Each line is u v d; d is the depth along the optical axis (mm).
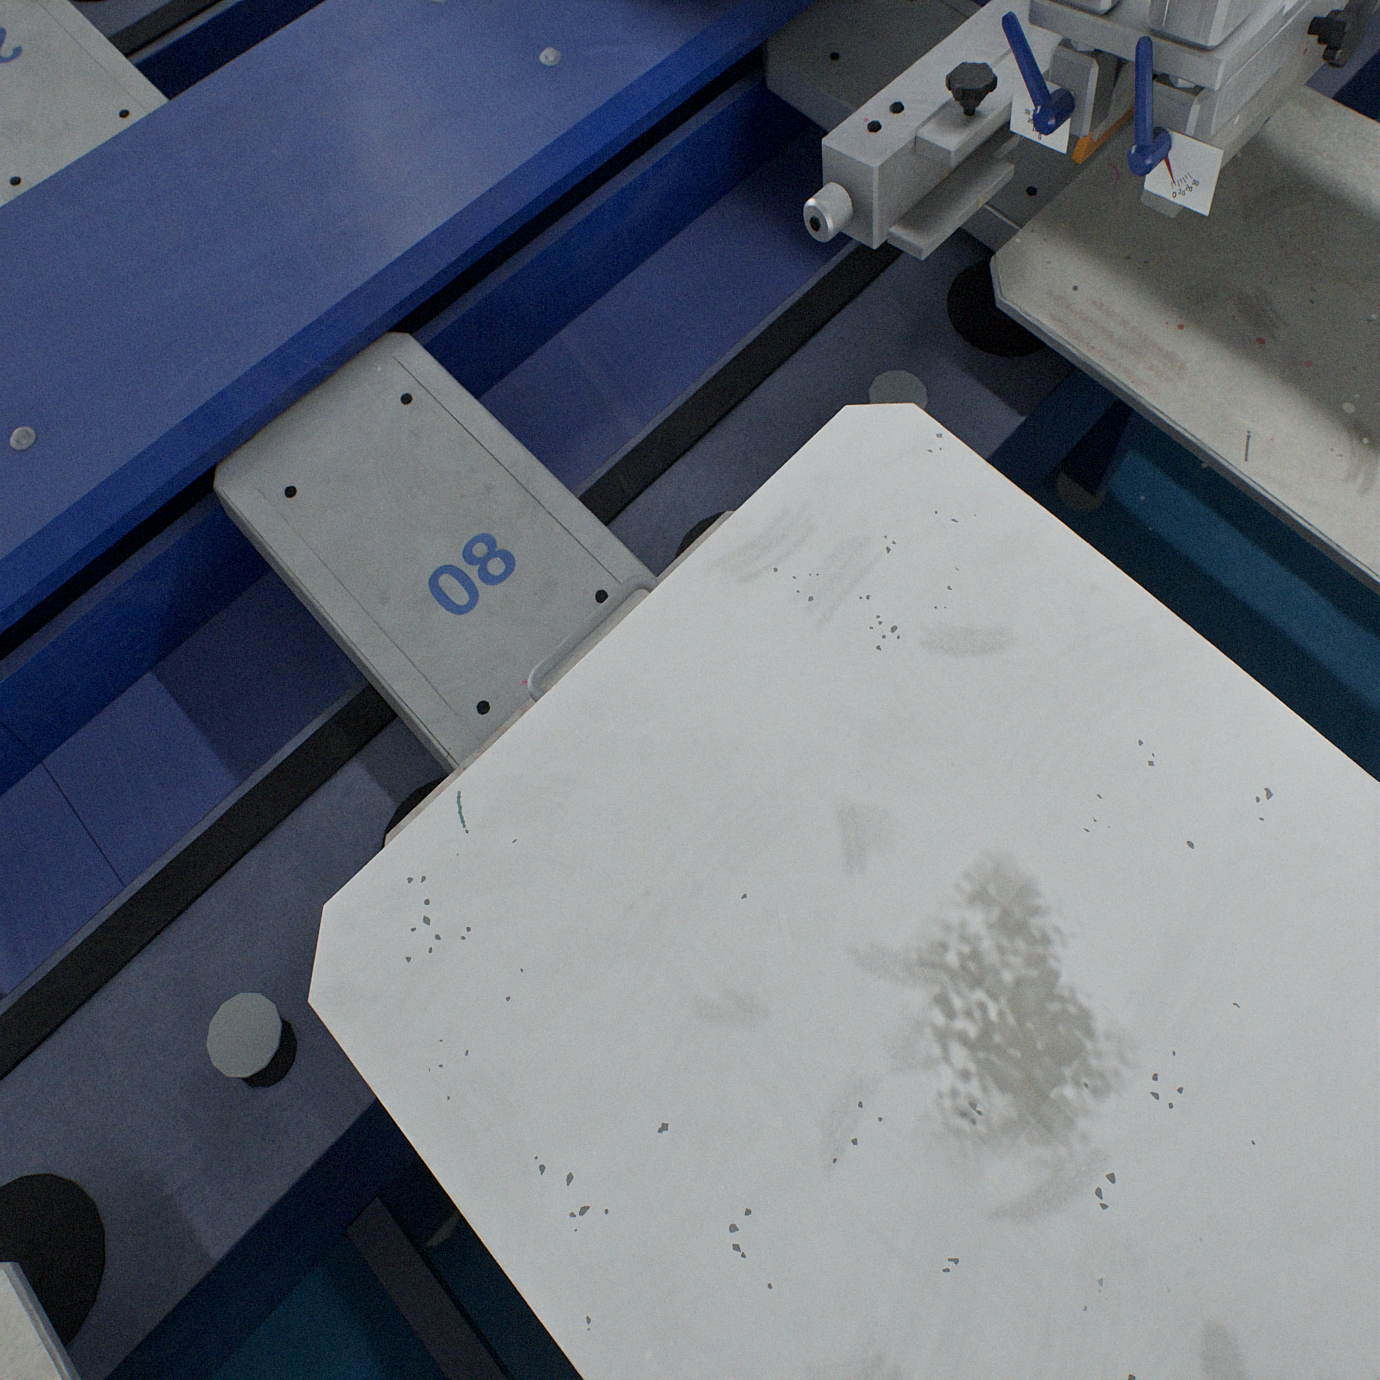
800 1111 665
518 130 1178
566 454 1264
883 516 842
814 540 835
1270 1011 683
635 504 1106
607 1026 688
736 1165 654
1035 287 1099
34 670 1046
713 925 713
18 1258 824
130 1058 890
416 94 1206
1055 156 1217
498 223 1151
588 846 737
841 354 1180
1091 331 1074
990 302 1197
